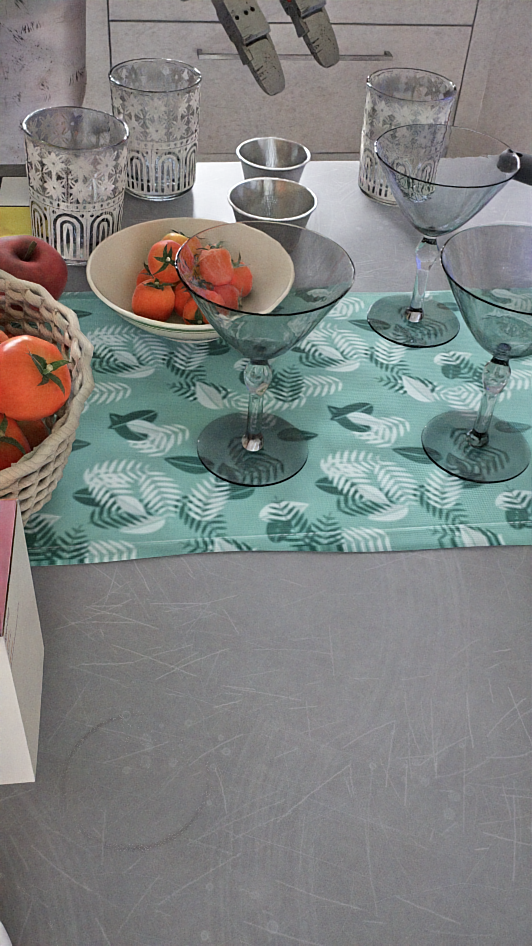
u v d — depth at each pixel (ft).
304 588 1.815
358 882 1.399
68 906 1.348
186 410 2.189
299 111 6.448
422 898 1.387
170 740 1.555
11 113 3.416
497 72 6.599
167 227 2.558
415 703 1.637
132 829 1.439
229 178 3.098
